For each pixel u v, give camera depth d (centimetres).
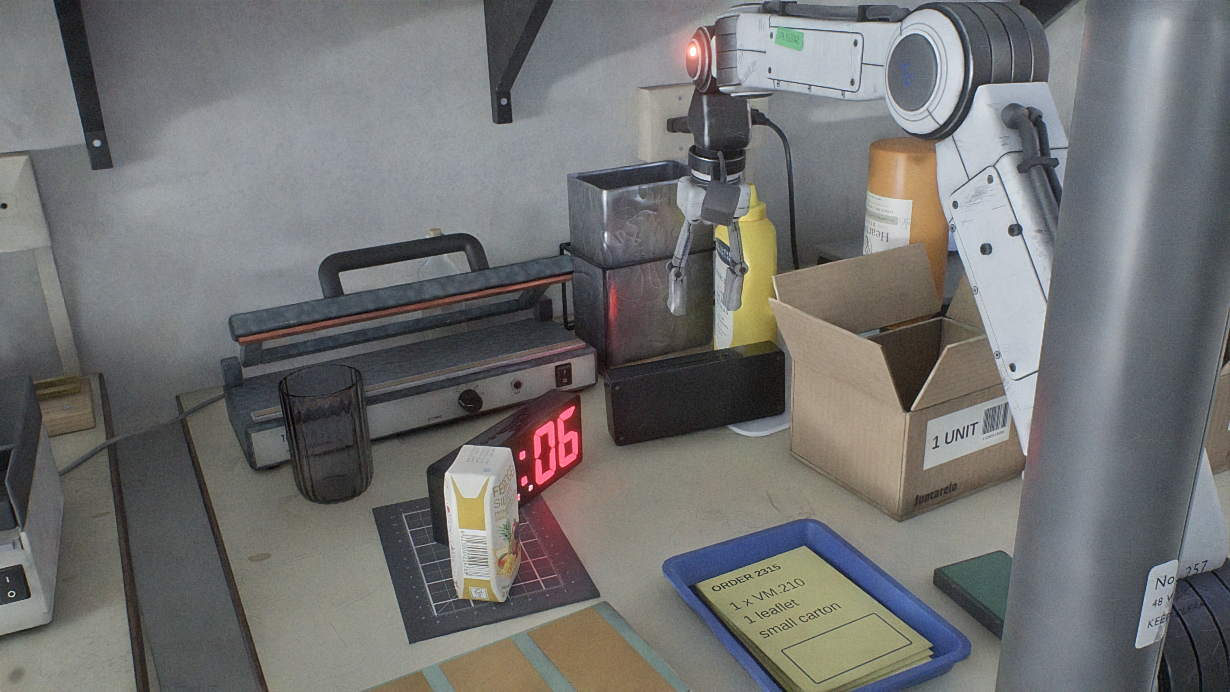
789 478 84.4
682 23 118.7
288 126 101.6
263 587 72.1
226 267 103.1
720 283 103.3
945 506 79.5
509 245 117.3
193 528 110.2
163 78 95.0
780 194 133.5
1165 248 28.5
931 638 63.4
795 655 62.4
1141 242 28.7
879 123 137.6
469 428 95.0
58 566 68.2
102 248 97.1
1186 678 41.5
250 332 85.7
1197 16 26.2
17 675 57.9
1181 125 27.3
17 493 58.9
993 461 80.9
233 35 96.6
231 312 104.8
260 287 105.4
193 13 94.5
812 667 61.3
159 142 96.6
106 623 62.2
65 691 56.5
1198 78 26.7
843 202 139.0
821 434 83.5
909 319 90.8
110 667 58.3
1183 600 42.8
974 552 73.5
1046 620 34.3
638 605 68.8
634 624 66.9
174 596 111.6
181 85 95.9
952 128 50.5
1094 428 31.2
